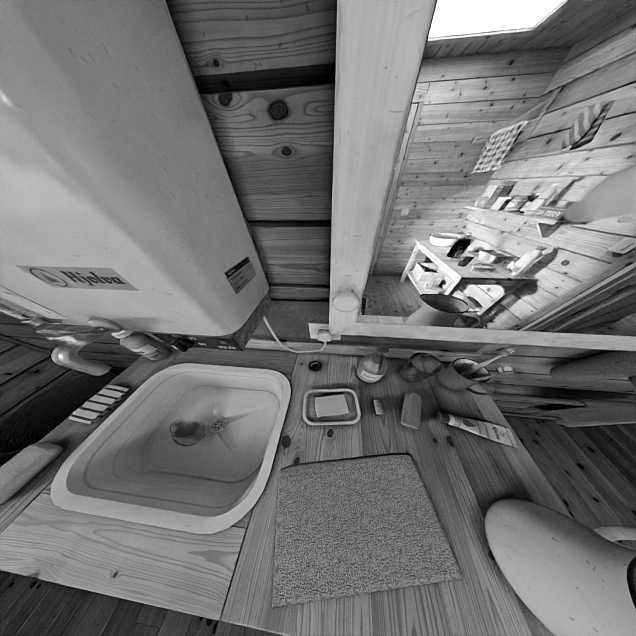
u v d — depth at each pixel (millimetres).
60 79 78
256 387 548
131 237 122
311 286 357
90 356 928
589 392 665
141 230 121
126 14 98
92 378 1003
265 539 261
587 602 157
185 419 496
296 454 343
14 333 750
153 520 276
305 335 483
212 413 508
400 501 288
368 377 425
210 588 230
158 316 204
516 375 603
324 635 205
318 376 483
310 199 225
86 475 339
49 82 76
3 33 66
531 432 985
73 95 82
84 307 203
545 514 221
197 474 400
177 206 137
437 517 272
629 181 89
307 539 258
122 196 107
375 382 465
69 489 308
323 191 217
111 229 116
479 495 293
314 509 283
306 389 453
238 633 557
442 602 219
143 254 132
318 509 282
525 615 212
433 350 473
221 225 188
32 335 748
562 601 169
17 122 78
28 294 192
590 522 723
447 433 367
